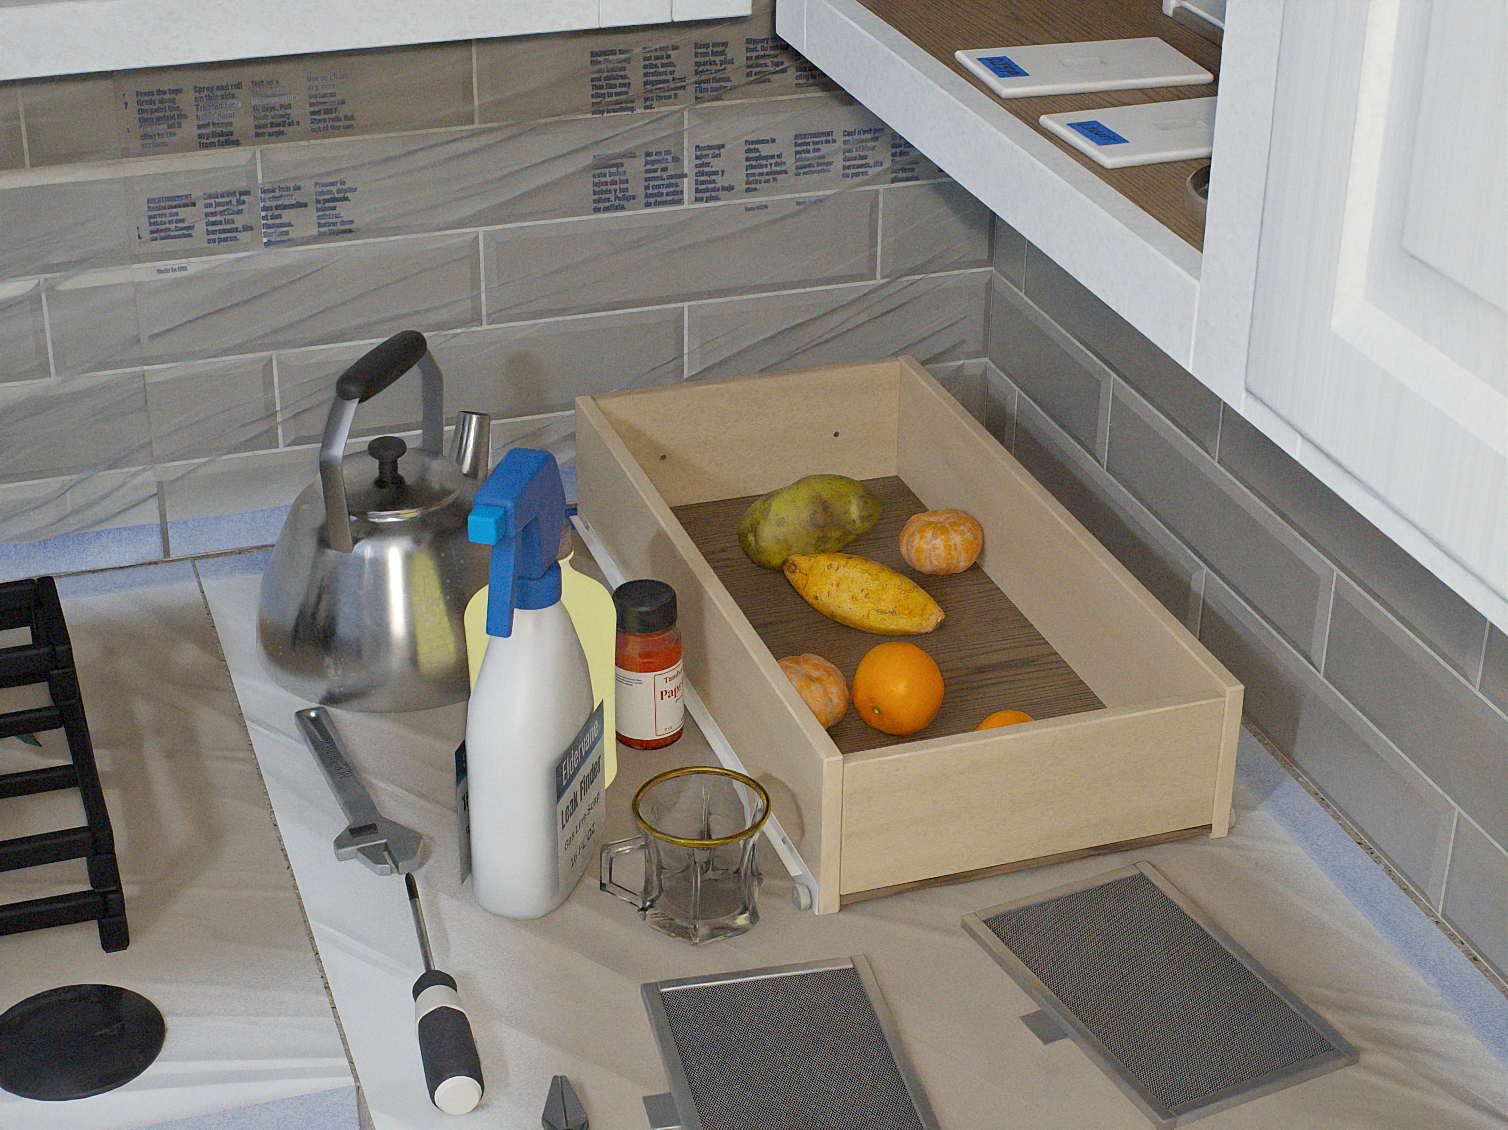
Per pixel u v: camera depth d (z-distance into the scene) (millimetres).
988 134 1212
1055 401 1917
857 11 1382
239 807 1590
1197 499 1719
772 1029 1394
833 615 1765
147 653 1758
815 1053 1376
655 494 1745
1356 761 1566
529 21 1472
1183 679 1574
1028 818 1513
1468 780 1449
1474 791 1444
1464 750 1448
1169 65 1286
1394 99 856
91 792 1453
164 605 1819
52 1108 1334
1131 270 1089
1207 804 1555
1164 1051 1381
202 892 1509
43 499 1827
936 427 1907
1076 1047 1392
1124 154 1162
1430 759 1484
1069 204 1138
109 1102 1339
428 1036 1356
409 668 1679
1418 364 857
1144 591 1628
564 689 1451
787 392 1935
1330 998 1433
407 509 1678
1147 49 1311
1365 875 1541
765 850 1556
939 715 1676
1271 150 921
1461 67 802
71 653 1522
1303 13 886
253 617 1806
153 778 1618
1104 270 1114
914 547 1827
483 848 1469
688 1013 1406
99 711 1689
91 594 1832
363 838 1543
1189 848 1564
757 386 1924
